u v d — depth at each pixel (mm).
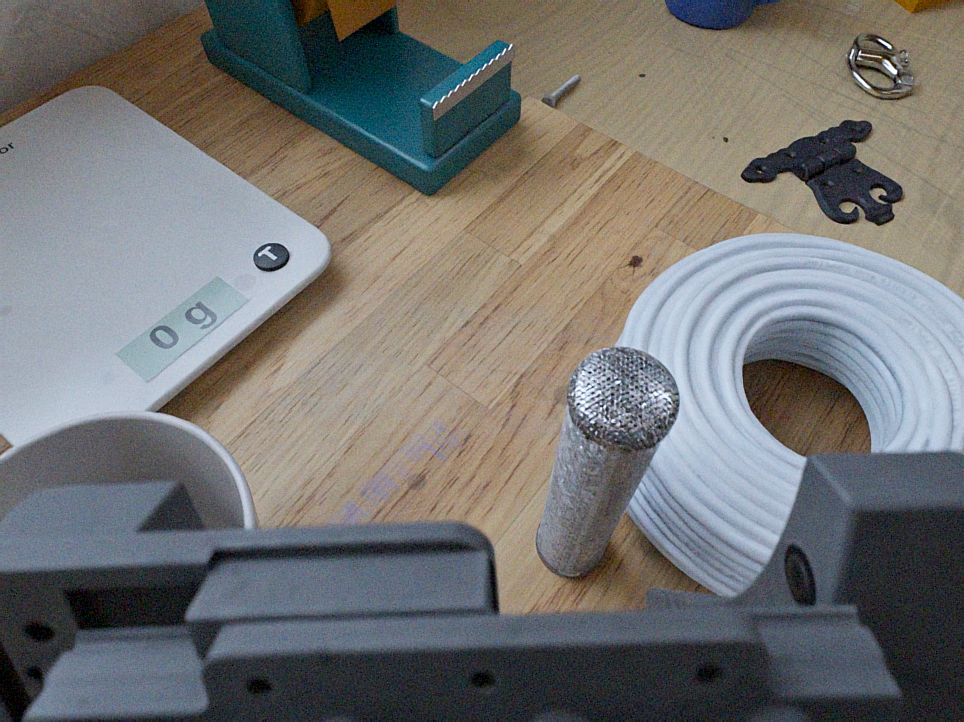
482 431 318
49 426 296
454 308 355
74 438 233
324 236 357
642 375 174
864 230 456
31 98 438
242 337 326
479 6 588
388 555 72
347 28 383
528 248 378
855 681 61
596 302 359
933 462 79
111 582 71
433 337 345
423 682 60
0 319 326
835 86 536
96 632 71
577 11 586
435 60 431
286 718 63
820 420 323
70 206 365
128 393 306
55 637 76
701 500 246
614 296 361
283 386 329
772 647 64
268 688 62
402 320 351
